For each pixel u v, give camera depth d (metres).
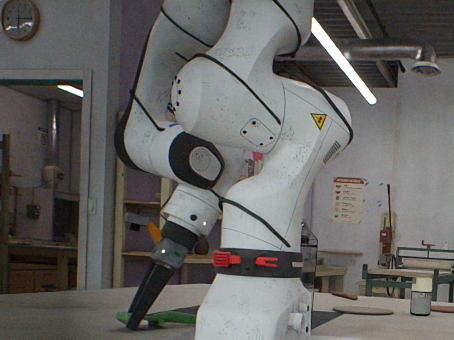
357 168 7.989
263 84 0.720
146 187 4.389
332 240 8.106
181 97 0.689
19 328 0.916
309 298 0.803
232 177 1.016
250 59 0.707
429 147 7.791
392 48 5.524
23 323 0.971
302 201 0.783
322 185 8.094
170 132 0.907
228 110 0.699
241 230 0.739
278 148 0.768
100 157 3.923
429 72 5.613
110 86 3.917
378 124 7.905
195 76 0.682
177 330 1.006
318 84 9.157
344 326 1.220
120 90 4.019
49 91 7.731
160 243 0.987
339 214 8.067
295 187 0.760
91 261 3.974
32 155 8.104
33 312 1.119
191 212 0.975
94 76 3.902
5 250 4.701
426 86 7.759
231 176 1.013
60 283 5.737
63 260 5.753
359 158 7.977
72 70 3.917
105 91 3.892
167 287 2.012
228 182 1.011
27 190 7.826
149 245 4.480
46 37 3.955
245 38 0.711
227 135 0.721
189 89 0.683
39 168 8.241
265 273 0.729
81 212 3.957
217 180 0.976
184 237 0.984
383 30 6.334
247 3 0.720
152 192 4.467
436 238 7.833
